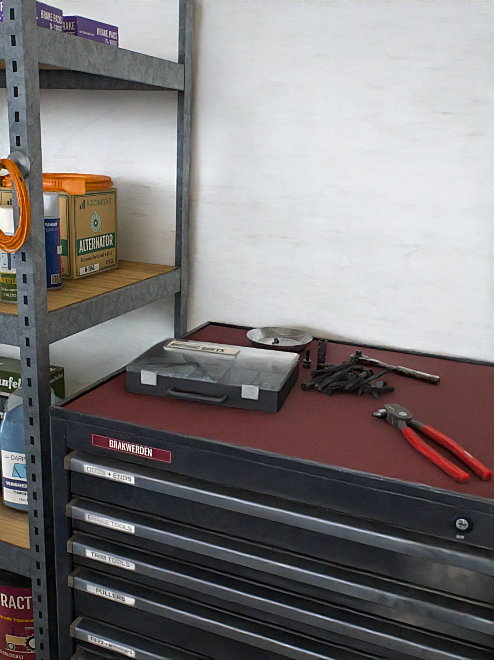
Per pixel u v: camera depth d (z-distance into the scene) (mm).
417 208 1499
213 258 1714
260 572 1058
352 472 954
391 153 1492
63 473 1156
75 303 1294
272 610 1032
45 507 1269
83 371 1955
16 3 1030
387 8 1425
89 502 1150
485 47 1374
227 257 1699
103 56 1247
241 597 1048
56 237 1366
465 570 929
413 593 952
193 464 1052
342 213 1564
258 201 1633
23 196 1065
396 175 1499
